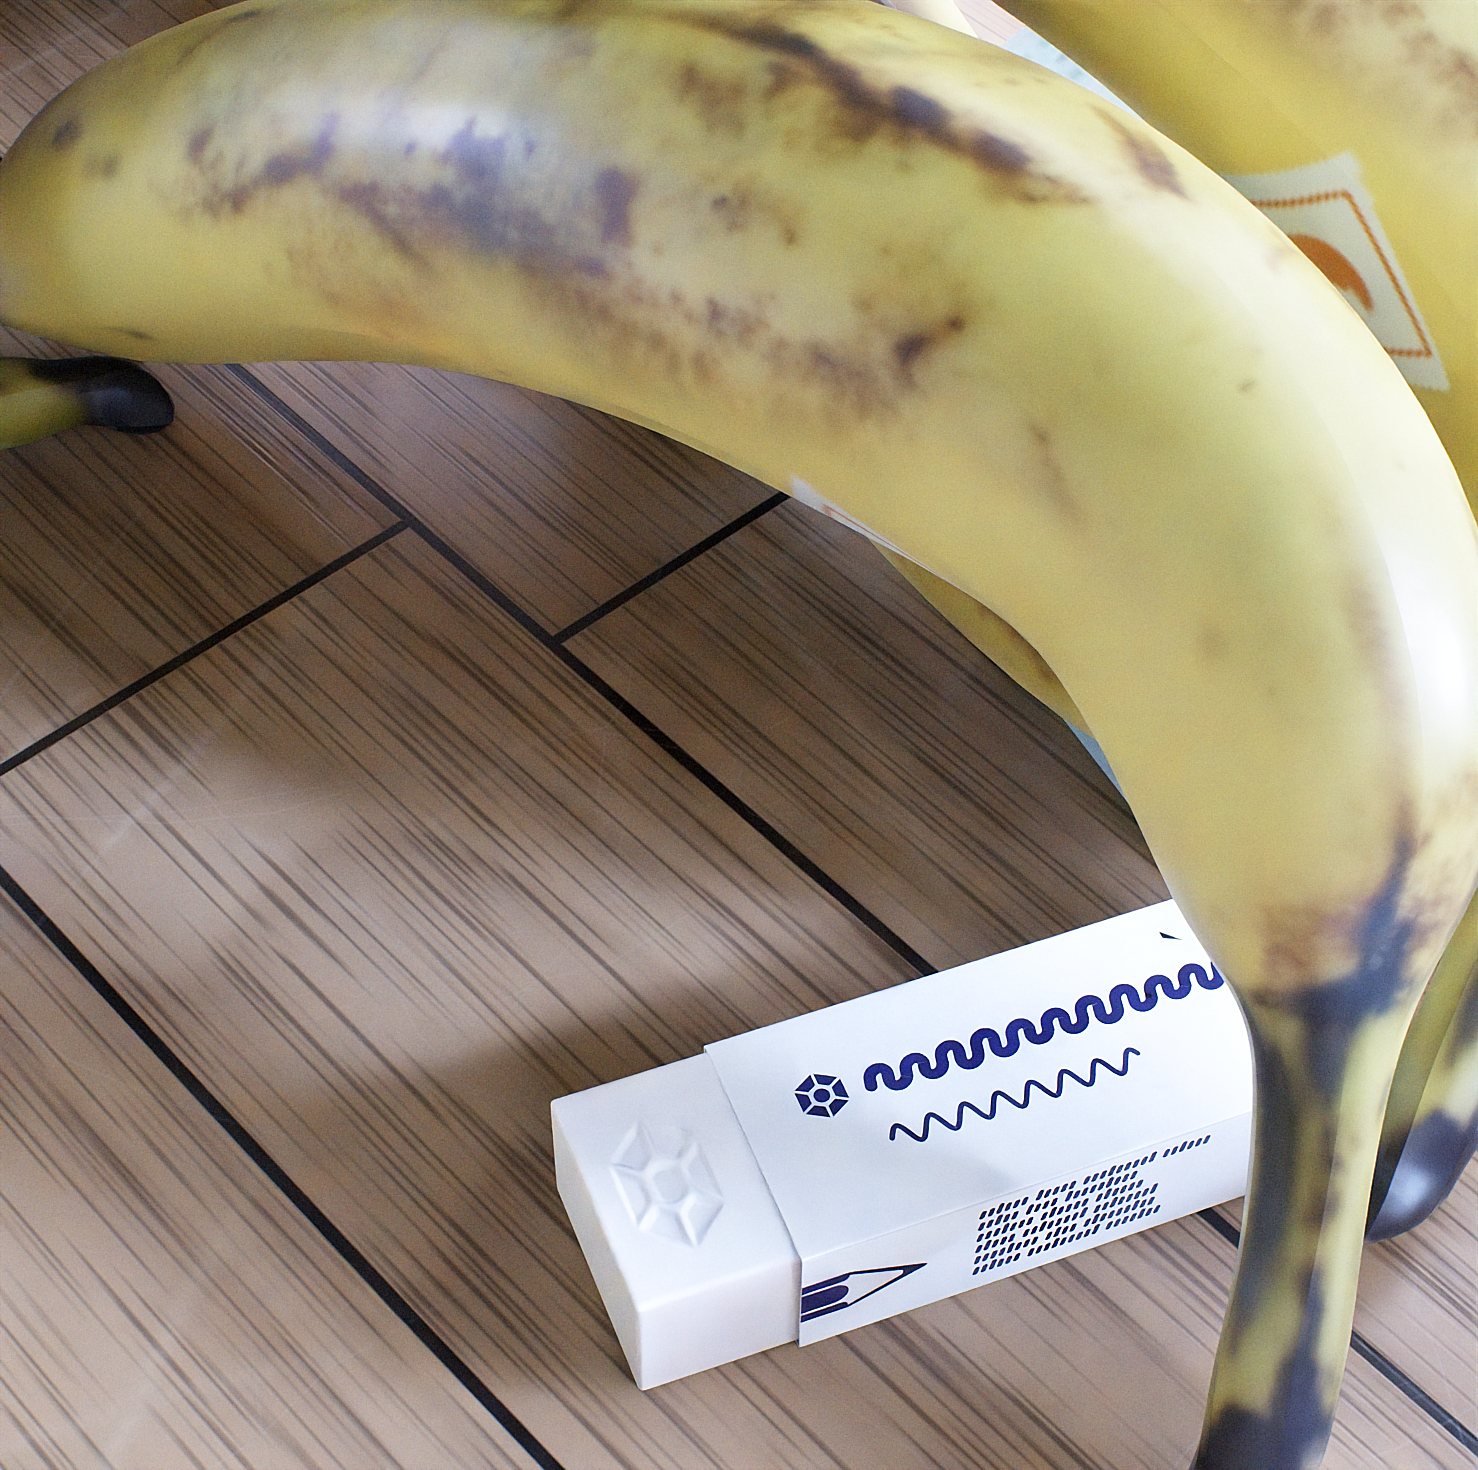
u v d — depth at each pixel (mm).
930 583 278
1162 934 264
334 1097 269
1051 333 226
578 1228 257
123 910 282
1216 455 221
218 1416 249
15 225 301
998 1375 252
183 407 326
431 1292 257
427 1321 255
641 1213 246
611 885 285
